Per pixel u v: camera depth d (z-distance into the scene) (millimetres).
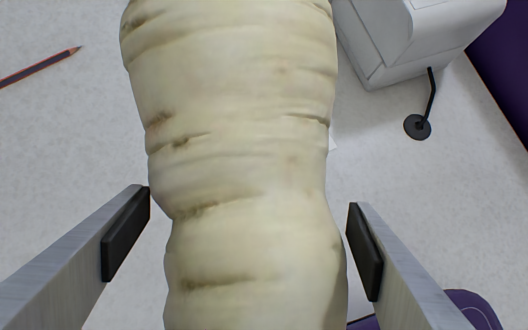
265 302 99
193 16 104
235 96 104
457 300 389
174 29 105
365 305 432
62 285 78
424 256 463
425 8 427
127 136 446
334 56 122
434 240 471
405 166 498
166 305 112
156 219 421
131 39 114
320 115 116
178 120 107
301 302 101
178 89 107
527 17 506
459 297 391
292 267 101
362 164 488
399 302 84
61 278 78
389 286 90
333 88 123
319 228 110
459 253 472
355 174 482
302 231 106
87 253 88
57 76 454
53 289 75
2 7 470
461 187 502
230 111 104
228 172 105
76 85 455
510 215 501
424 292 78
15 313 64
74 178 420
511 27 526
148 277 401
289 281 101
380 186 482
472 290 459
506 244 487
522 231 497
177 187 110
